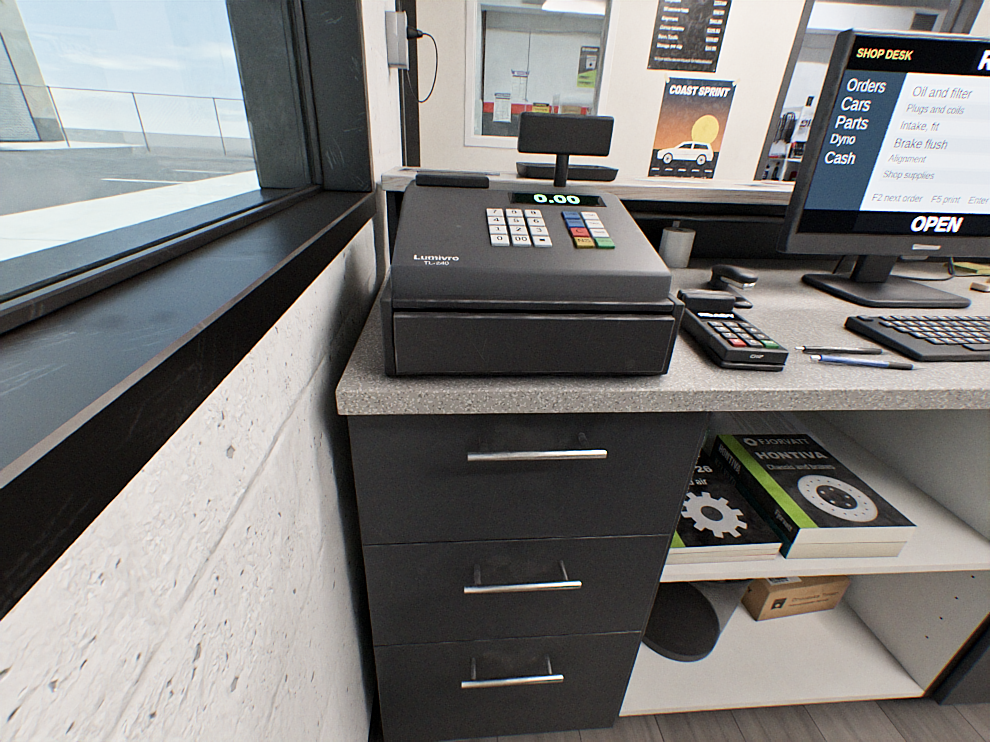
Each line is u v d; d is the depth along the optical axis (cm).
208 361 28.0
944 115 75.7
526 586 64.8
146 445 22.3
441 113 253.1
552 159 268.7
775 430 119.4
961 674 95.7
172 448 25.3
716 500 88.6
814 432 119.4
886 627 109.2
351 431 55.4
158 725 24.4
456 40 238.8
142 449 22.0
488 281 50.2
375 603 69.8
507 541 66.3
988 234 84.6
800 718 104.7
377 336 63.0
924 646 100.8
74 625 18.9
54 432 17.5
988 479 88.9
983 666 94.0
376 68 99.0
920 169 78.8
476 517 63.6
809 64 809.1
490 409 52.1
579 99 741.6
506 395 51.5
